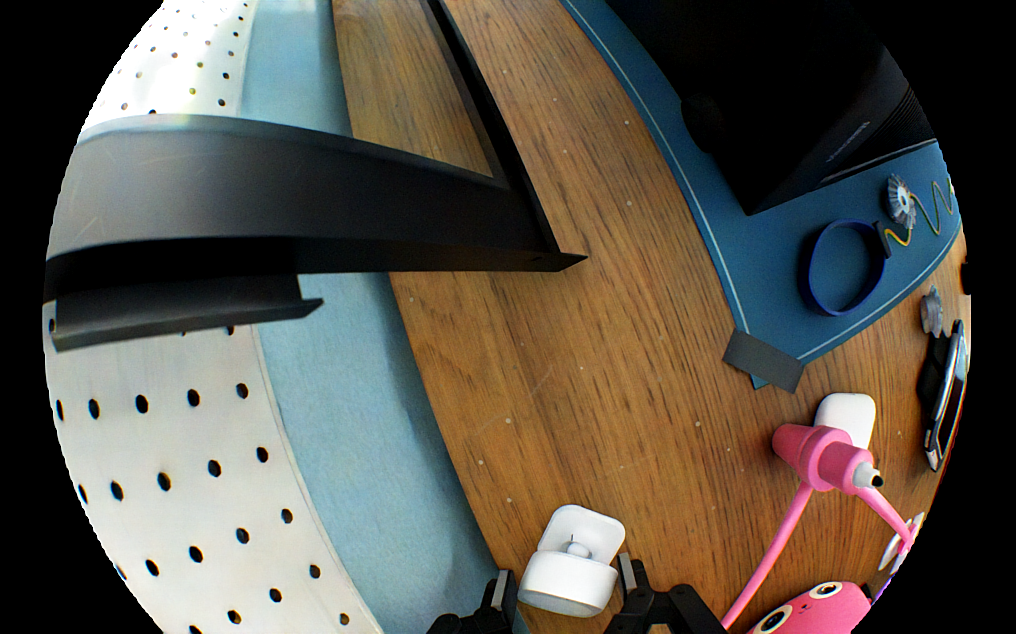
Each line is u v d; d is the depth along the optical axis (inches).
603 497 8.60
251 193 3.48
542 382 9.07
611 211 8.63
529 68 9.20
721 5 3.61
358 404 9.02
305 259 3.52
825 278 6.99
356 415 8.80
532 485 9.10
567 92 8.91
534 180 9.15
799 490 5.07
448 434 9.74
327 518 6.60
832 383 6.94
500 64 9.44
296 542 4.75
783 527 5.01
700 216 7.96
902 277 6.00
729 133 6.35
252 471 4.65
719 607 7.45
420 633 6.95
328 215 4.31
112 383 2.72
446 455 11.74
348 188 4.71
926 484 4.57
